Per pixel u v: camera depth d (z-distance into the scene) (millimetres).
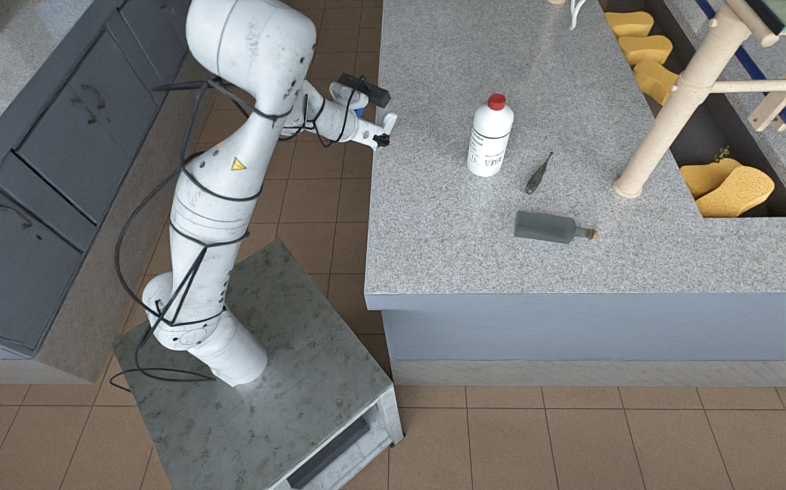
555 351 1286
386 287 915
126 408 1645
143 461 1538
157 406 832
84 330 1648
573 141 1141
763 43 619
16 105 1348
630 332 1143
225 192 464
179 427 809
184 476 762
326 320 921
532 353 1305
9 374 1593
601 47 1375
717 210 1034
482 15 1509
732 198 1029
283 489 1282
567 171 1082
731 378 1511
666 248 943
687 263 920
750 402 1573
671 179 1054
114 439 1584
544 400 1604
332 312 931
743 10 652
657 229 973
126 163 1897
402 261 950
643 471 1462
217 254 522
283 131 710
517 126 1182
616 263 927
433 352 1309
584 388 1623
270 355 881
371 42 2986
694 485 1434
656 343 1214
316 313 931
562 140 1144
